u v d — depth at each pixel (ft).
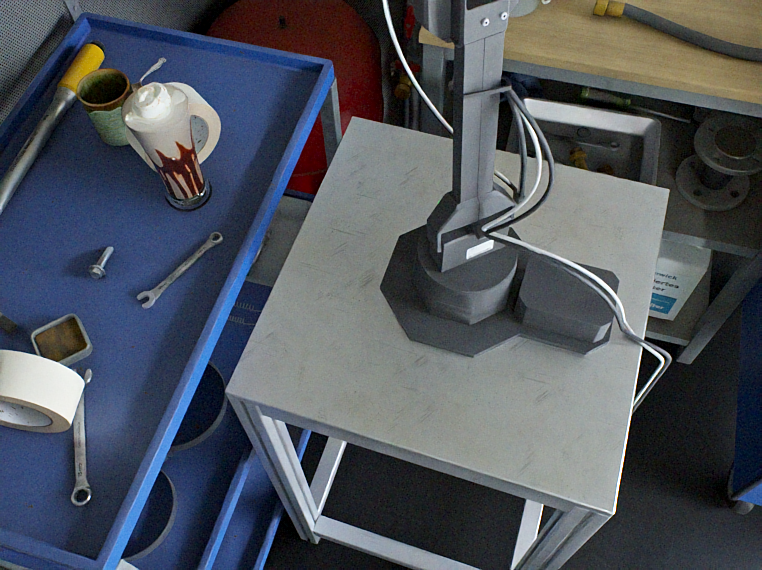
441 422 2.946
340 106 5.110
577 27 3.955
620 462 2.850
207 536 3.827
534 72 4.032
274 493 5.113
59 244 3.329
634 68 3.794
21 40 3.796
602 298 2.857
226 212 3.397
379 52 5.393
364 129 3.730
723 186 4.851
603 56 3.842
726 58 3.812
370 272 3.305
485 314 3.113
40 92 3.765
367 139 3.696
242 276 3.208
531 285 3.048
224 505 3.832
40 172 3.540
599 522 2.888
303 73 3.832
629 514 5.502
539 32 3.943
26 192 3.481
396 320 3.181
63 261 3.283
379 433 2.929
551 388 3.008
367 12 5.829
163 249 3.303
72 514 2.725
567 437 2.904
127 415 2.913
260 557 4.834
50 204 3.443
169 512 3.893
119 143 3.552
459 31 2.133
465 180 2.622
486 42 2.193
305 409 2.987
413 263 3.289
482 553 5.386
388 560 5.042
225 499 3.847
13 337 3.098
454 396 3.000
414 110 5.752
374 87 5.316
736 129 4.650
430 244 2.977
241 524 5.013
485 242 2.934
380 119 5.746
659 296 5.640
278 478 4.076
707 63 3.798
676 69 3.783
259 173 3.508
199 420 4.144
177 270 3.226
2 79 3.729
